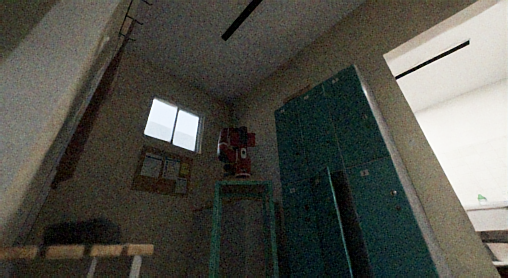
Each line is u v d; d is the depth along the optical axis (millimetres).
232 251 1871
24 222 900
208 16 2481
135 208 2202
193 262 2265
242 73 3303
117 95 2527
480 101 3673
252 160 2923
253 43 2823
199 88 3587
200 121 3424
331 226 1255
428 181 1418
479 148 3485
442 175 1375
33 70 499
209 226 2268
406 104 1683
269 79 3292
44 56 526
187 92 3364
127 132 2444
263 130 2967
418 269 990
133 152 2406
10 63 473
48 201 1759
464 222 1232
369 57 2083
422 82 3591
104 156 2181
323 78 2447
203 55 2978
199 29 2624
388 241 1111
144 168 2402
